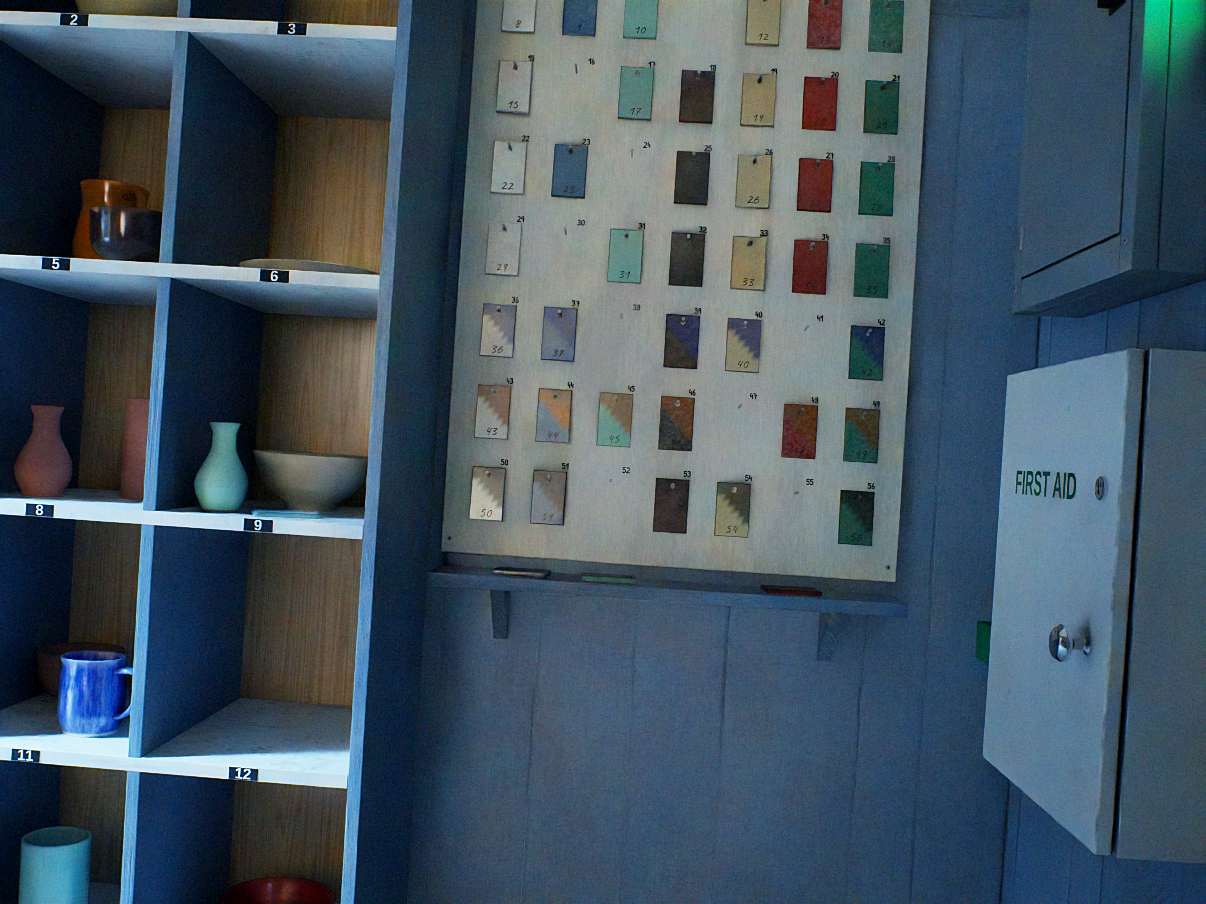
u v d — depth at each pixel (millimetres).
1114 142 1157
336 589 1640
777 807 1629
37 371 1520
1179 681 976
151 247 1371
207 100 1383
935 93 1625
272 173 1638
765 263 1615
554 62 1627
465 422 1629
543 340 1611
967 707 1620
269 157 1621
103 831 1650
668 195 1620
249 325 1586
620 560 1621
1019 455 1246
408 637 1531
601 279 1623
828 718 1627
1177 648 976
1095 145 1208
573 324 1612
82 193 1528
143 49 1386
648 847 1634
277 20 1613
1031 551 1188
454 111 1618
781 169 1615
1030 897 1504
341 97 1539
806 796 1627
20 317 1469
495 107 1629
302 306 1533
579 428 1623
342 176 1642
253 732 1459
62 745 1340
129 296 1541
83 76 1510
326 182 1643
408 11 1305
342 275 1306
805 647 1628
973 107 1623
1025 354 1619
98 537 1652
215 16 1389
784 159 1615
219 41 1342
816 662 1628
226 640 1573
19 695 1524
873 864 1624
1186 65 1101
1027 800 1542
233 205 1494
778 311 1614
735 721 1631
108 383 1653
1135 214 1102
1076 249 1246
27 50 1413
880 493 1609
